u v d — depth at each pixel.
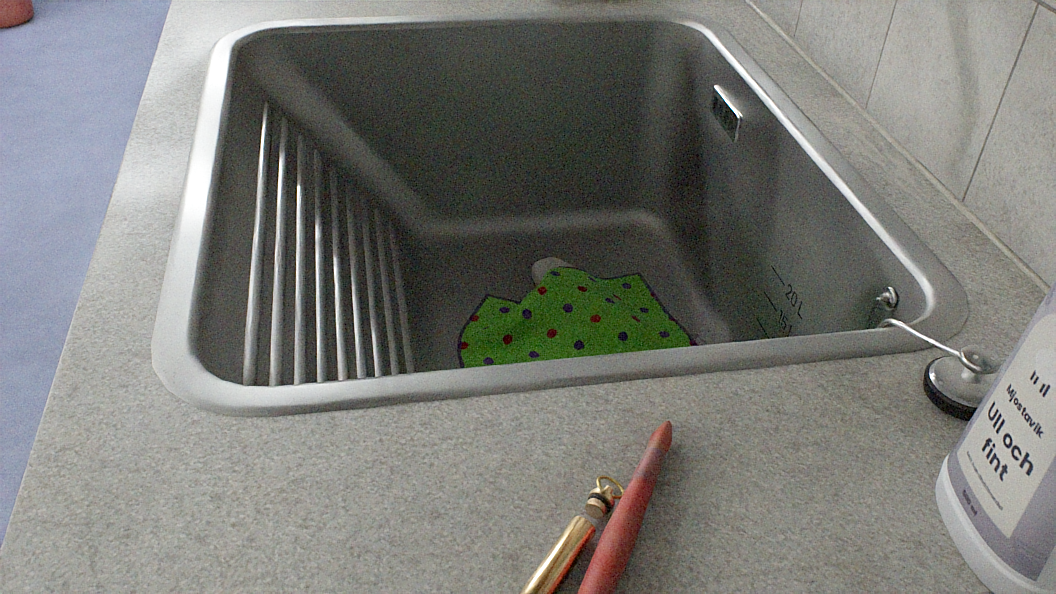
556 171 1.028
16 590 0.394
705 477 0.457
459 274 0.988
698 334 0.922
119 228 0.611
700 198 0.954
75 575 0.400
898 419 0.494
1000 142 0.625
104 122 2.611
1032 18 0.587
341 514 0.431
